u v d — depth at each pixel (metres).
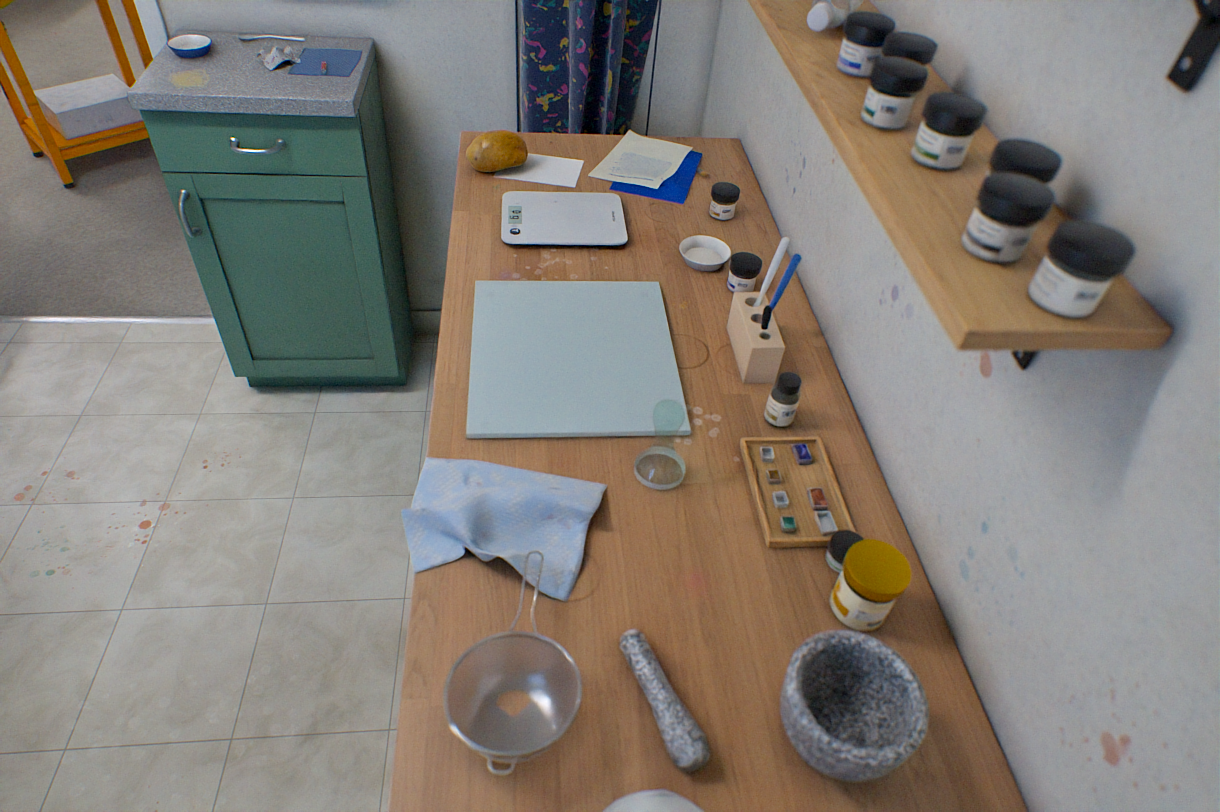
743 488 1.024
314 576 1.868
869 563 0.850
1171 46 0.590
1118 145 0.642
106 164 3.107
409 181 2.160
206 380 2.304
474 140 1.517
